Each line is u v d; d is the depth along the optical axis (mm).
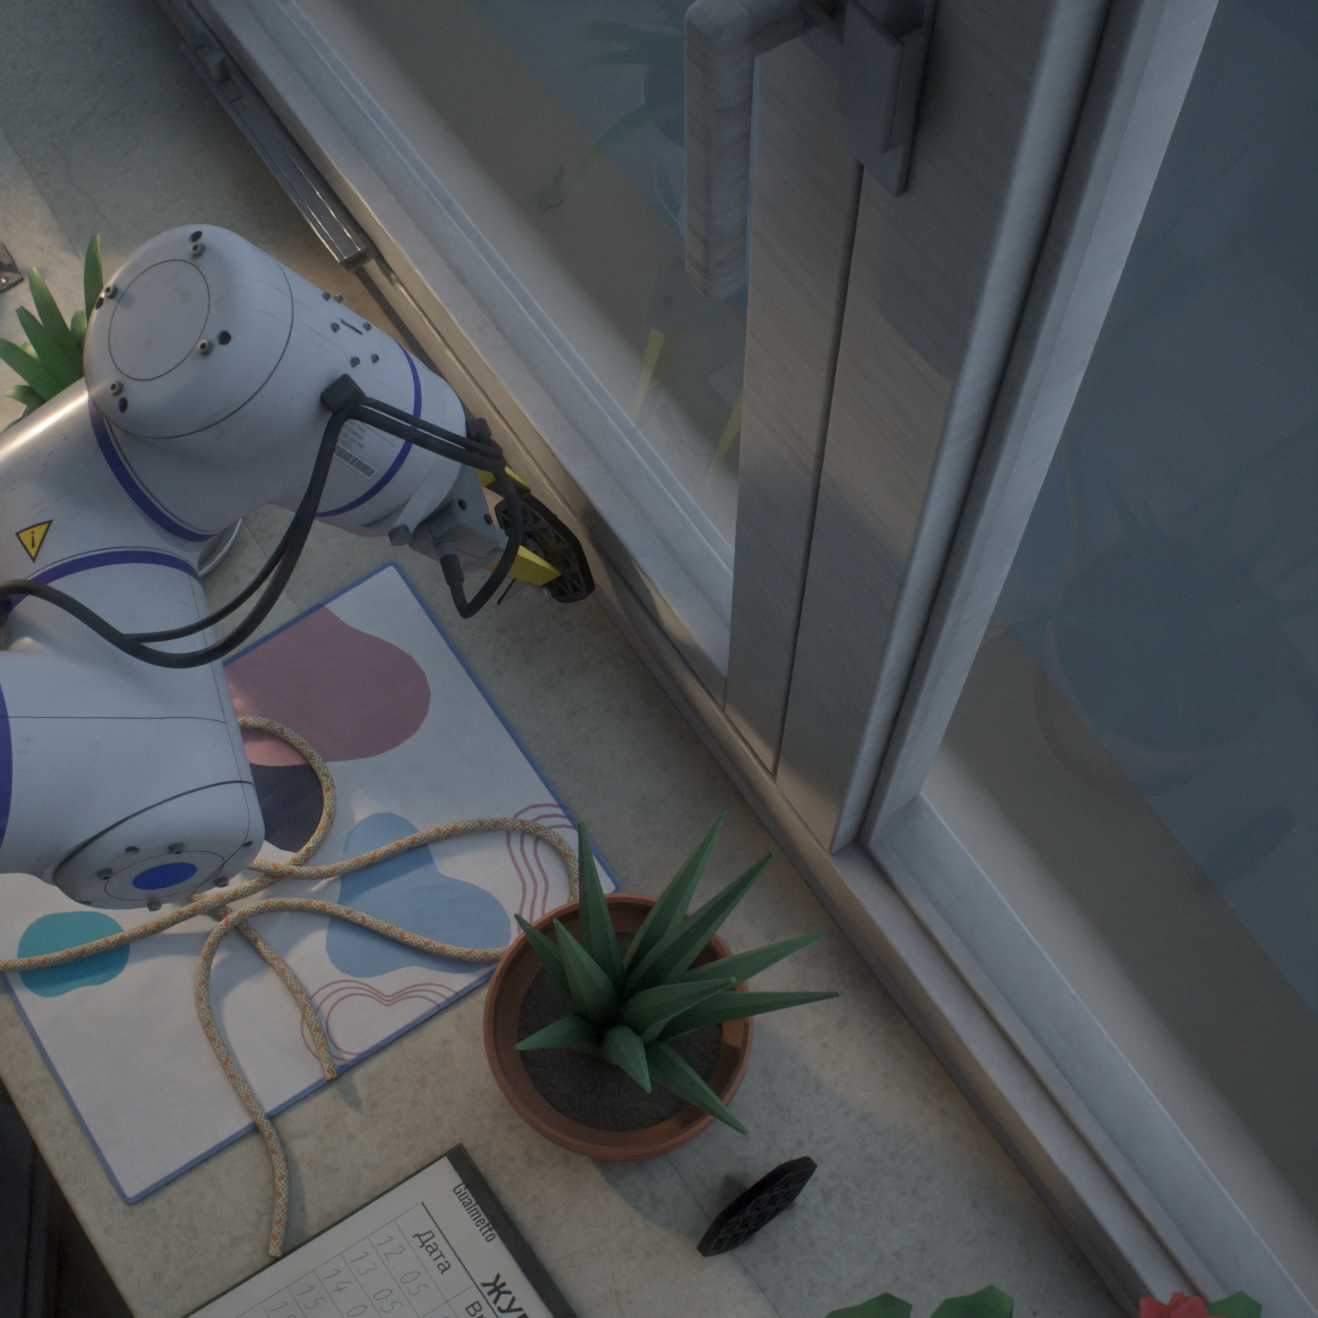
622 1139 876
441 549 891
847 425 599
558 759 1059
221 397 702
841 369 576
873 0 412
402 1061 987
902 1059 984
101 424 757
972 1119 970
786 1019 995
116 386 711
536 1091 887
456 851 1035
